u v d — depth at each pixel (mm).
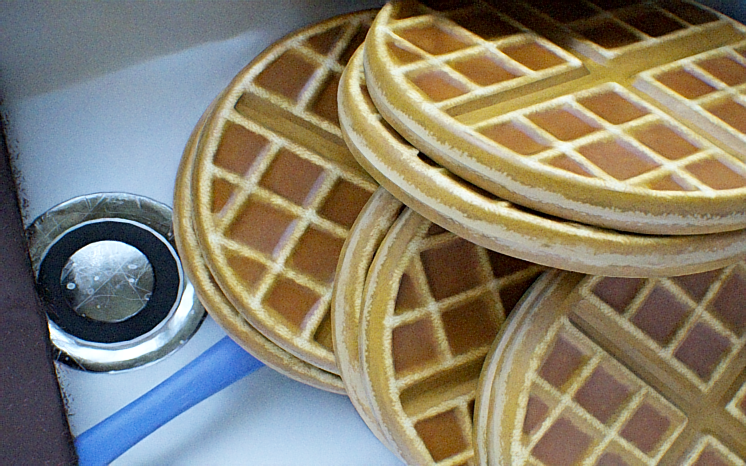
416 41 597
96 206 720
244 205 649
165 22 742
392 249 599
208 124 652
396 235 601
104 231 718
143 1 744
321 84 661
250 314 645
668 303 608
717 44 643
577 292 586
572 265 551
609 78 604
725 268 617
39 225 717
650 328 606
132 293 709
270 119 659
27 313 663
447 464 613
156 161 726
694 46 637
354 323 611
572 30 622
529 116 565
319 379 667
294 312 649
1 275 670
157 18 742
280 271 648
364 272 610
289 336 645
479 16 621
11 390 652
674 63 614
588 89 586
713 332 619
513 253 553
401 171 562
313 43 663
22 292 666
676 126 576
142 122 730
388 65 575
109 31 740
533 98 582
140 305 708
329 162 658
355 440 698
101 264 712
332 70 663
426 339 604
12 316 663
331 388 672
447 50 594
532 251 549
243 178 649
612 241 544
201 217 643
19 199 687
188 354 706
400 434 604
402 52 586
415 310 600
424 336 604
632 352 606
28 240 675
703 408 625
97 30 740
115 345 707
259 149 653
